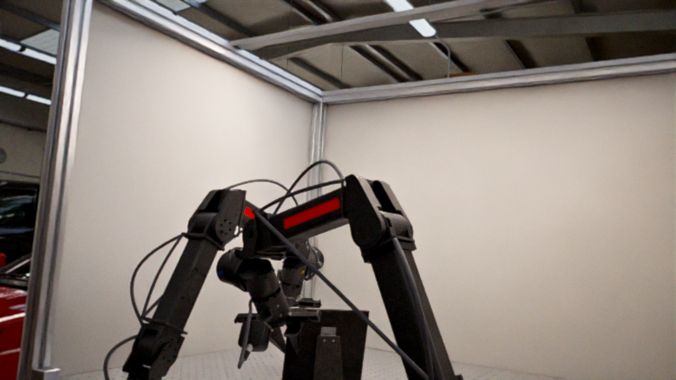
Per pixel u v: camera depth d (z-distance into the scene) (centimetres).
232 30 1017.2
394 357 176.0
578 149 164.6
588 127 164.0
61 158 120.8
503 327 169.0
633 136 157.7
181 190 155.1
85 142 130.1
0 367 211.8
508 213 172.5
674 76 154.5
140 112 143.3
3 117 1172.4
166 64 150.6
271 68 182.7
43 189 120.8
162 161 149.4
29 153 1219.5
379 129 199.0
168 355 104.2
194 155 159.2
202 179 161.9
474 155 180.3
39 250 119.2
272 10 947.2
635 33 743.8
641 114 157.4
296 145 201.4
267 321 99.5
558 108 169.0
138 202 142.8
